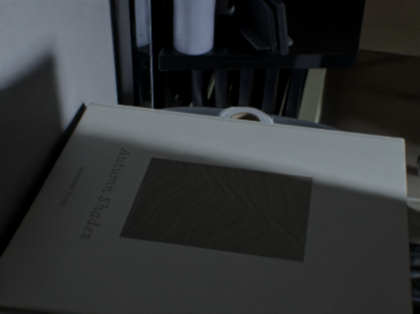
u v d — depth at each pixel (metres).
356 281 0.670
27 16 0.677
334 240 0.710
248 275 0.670
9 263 0.671
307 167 0.797
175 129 0.842
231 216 0.730
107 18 0.920
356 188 0.772
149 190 0.756
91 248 0.689
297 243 0.704
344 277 0.673
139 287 0.653
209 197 0.751
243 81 1.236
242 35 1.131
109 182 0.764
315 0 1.215
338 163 0.805
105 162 0.790
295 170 0.792
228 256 0.687
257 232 0.714
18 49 0.671
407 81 1.622
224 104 1.305
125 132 0.834
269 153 0.814
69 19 0.787
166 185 0.764
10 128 0.686
